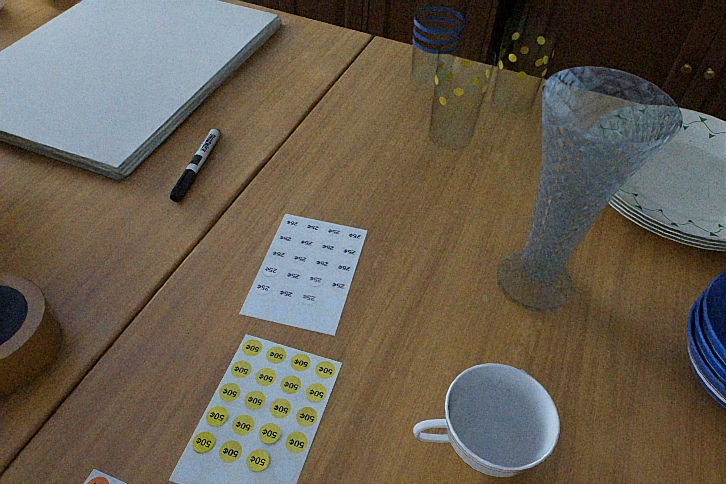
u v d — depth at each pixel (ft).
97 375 1.760
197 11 3.176
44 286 1.973
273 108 2.726
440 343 1.896
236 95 2.783
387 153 2.543
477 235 2.234
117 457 1.597
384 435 1.676
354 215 2.274
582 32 5.800
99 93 2.618
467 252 2.172
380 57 3.081
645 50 5.678
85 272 2.022
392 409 1.732
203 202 2.282
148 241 2.132
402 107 2.782
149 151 2.432
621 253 2.206
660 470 1.646
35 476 1.552
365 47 3.179
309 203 2.308
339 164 2.477
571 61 6.039
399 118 2.721
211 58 2.861
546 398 1.577
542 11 5.813
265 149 2.521
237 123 2.635
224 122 2.636
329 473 1.595
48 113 2.501
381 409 1.730
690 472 1.646
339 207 2.300
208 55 2.879
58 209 2.219
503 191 2.411
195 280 2.021
